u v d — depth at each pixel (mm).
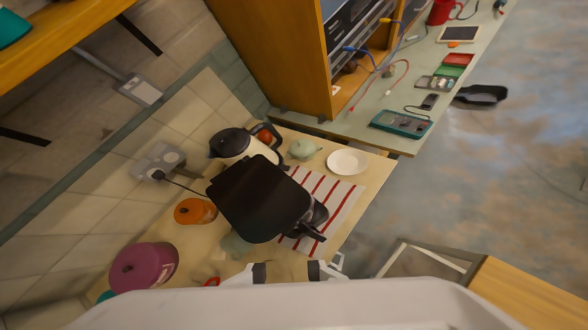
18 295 489
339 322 84
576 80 1406
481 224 1155
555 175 1176
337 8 432
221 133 514
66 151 422
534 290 394
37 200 430
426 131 603
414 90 724
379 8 581
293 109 805
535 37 1657
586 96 1339
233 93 681
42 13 282
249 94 738
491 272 422
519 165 1247
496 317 79
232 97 676
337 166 621
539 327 370
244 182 369
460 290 100
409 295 101
